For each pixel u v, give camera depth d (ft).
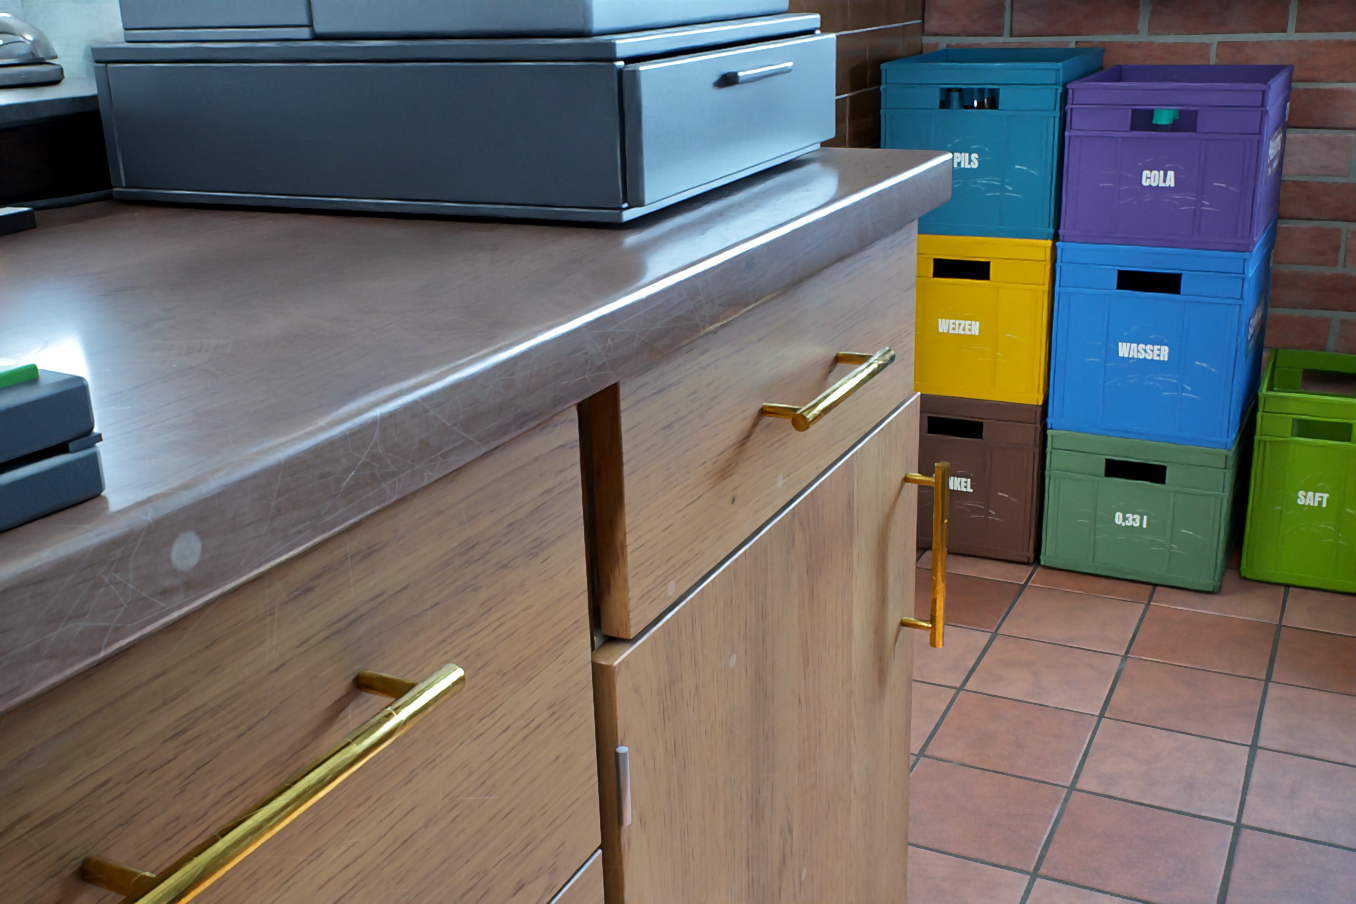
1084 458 7.967
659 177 2.614
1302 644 7.311
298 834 1.660
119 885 1.346
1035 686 6.977
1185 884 5.456
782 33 3.226
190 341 1.899
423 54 2.656
